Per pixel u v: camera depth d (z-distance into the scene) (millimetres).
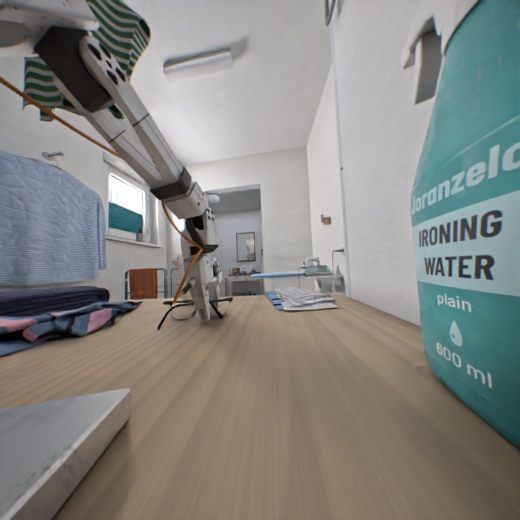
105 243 1155
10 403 92
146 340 168
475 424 67
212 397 88
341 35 299
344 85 296
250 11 810
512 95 55
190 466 58
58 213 888
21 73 831
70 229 939
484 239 62
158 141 126
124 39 292
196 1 770
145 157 144
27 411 68
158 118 1346
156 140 124
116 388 100
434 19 92
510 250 55
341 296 324
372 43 217
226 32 877
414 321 171
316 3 797
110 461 61
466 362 71
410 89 164
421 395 82
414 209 101
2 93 768
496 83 60
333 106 1042
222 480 54
